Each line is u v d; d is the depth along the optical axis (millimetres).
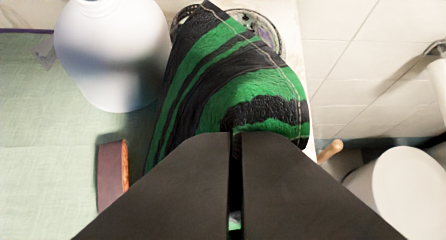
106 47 235
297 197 81
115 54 238
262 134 117
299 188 85
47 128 287
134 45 245
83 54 234
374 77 644
